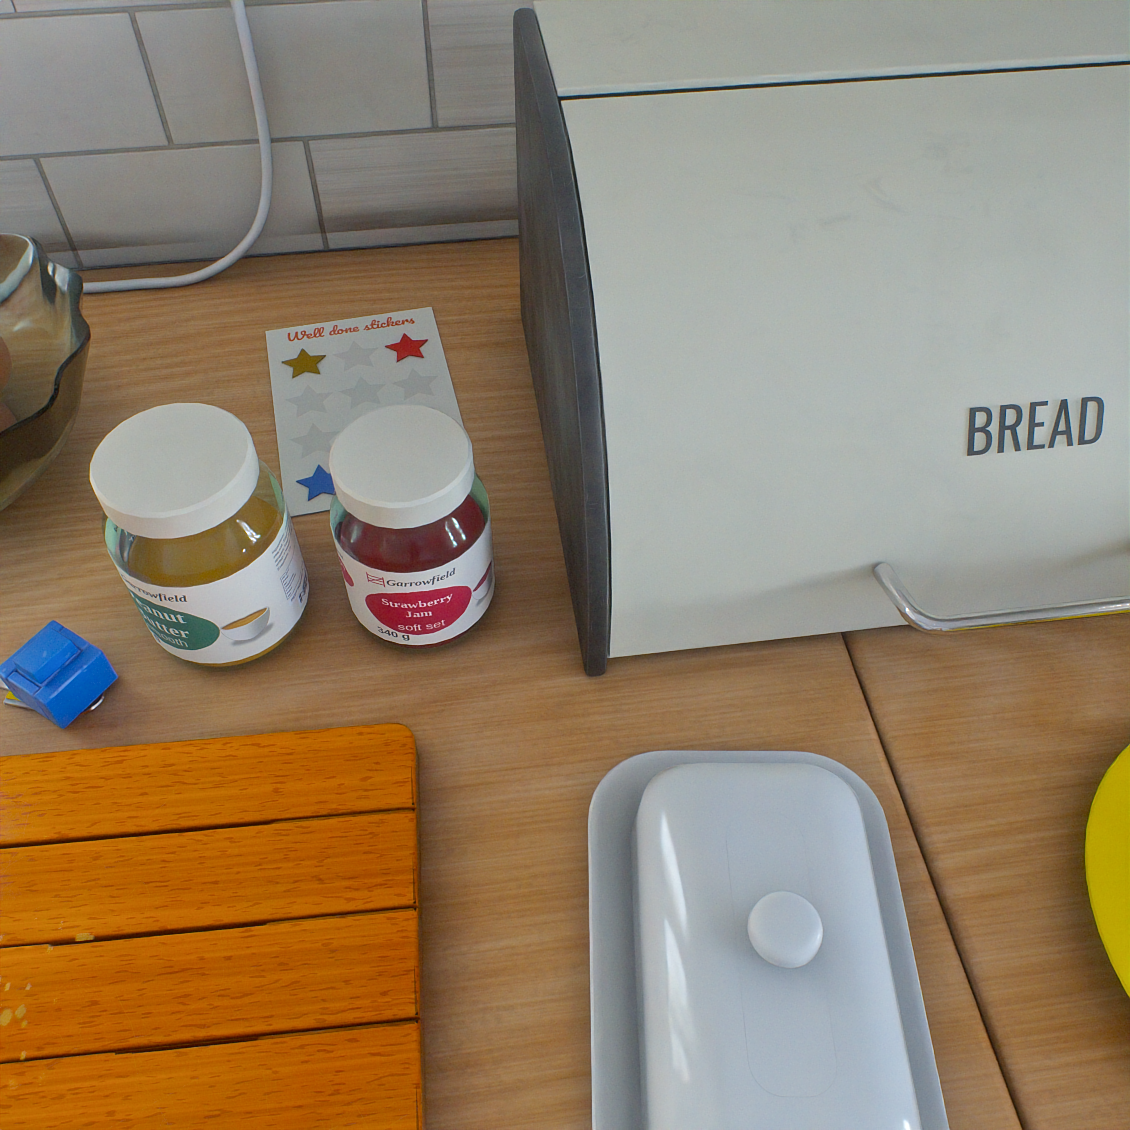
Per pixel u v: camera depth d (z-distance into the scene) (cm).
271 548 43.9
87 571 51.3
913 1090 32.9
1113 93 45.6
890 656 48.7
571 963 39.9
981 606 48.4
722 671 48.1
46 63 56.1
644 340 41.1
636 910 39.3
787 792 37.7
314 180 63.7
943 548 45.5
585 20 48.3
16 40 55.0
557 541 52.8
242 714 46.4
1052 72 46.4
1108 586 48.7
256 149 61.5
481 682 47.6
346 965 38.0
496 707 46.8
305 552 52.2
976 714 46.8
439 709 46.7
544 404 53.9
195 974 37.8
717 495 42.7
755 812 37.2
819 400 42.1
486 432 57.5
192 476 40.9
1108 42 47.4
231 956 38.2
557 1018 38.6
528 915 41.0
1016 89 45.6
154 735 45.8
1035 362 42.7
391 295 64.9
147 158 61.0
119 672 47.7
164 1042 36.4
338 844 40.9
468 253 67.6
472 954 40.1
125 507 39.9
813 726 46.3
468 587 45.8
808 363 41.7
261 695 47.1
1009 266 42.4
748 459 42.3
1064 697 47.4
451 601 45.6
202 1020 36.8
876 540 44.8
